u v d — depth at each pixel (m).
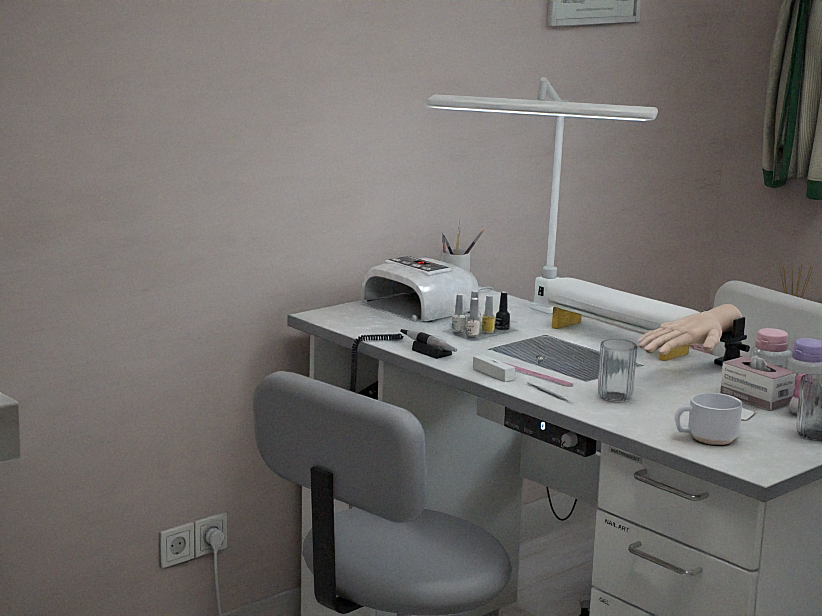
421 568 2.596
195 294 3.017
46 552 2.908
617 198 3.875
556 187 3.163
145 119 2.845
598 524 2.574
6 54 2.621
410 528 2.756
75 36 2.705
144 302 2.936
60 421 2.864
